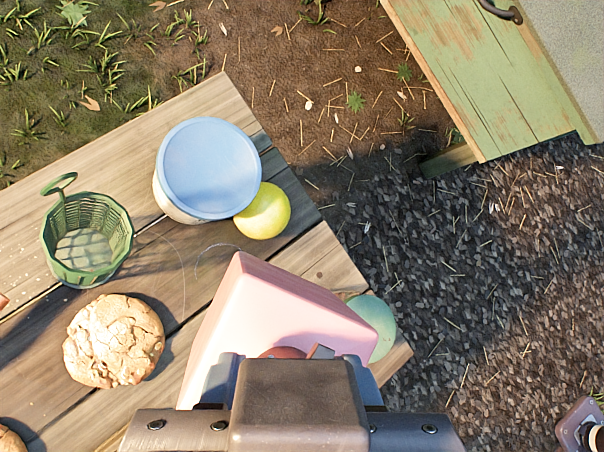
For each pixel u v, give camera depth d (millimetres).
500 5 822
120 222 466
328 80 1615
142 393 591
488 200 1812
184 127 548
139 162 623
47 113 1278
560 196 1958
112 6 1376
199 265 635
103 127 1327
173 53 1426
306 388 129
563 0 773
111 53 1359
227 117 676
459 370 1666
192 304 626
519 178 1885
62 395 558
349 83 1644
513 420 1730
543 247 1887
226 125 566
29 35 1286
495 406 1708
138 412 153
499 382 1727
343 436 113
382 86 1695
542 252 1882
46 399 552
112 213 464
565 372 1851
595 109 789
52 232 485
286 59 1565
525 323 1806
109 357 558
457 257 1727
